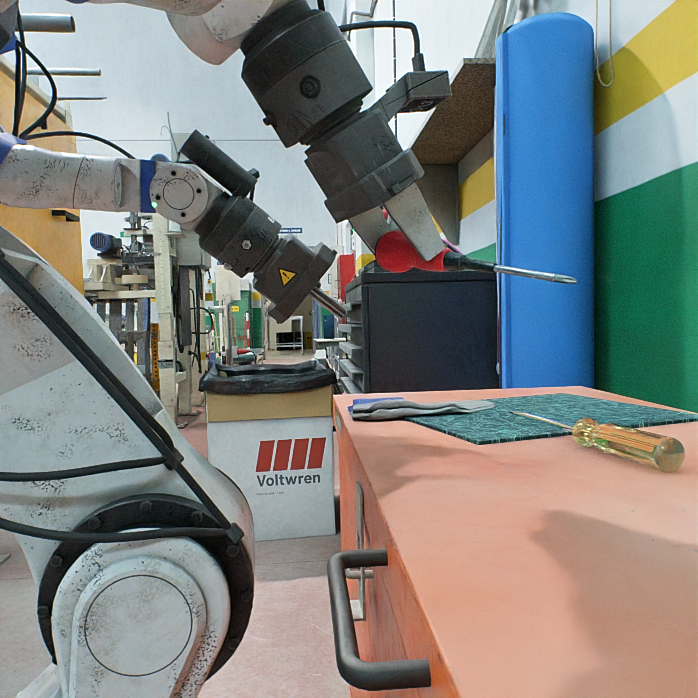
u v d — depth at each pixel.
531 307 1.320
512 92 1.324
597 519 0.419
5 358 0.394
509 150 1.340
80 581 0.381
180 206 0.699
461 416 0.838
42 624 0.402
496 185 1.450
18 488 0.408
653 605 0.295
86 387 0.412
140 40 11.058
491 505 0.456
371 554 0.421
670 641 0.263
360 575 0.594
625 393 1.292
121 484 0.419
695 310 1.055
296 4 0.463
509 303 1.359
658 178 1.152
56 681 0.446
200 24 0.474
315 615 1.518
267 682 1.243
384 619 0.515
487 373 1.779
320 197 11.468
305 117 0.470
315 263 0.779
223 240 0.738
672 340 1.123
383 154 0.483
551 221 1.294
